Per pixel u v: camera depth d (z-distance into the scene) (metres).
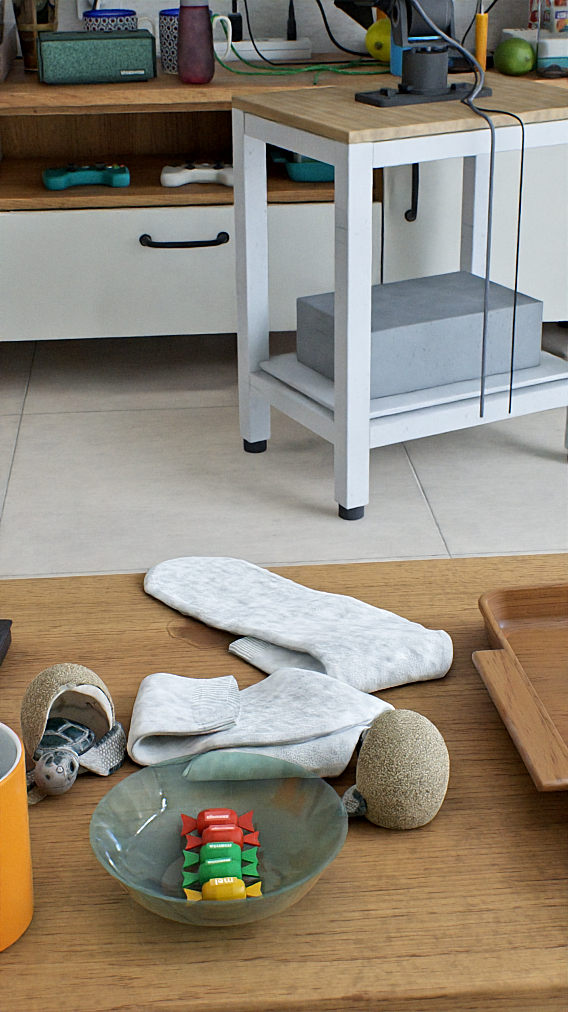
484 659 0.928
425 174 2.566
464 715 0.927
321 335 2.294
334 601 1.038
